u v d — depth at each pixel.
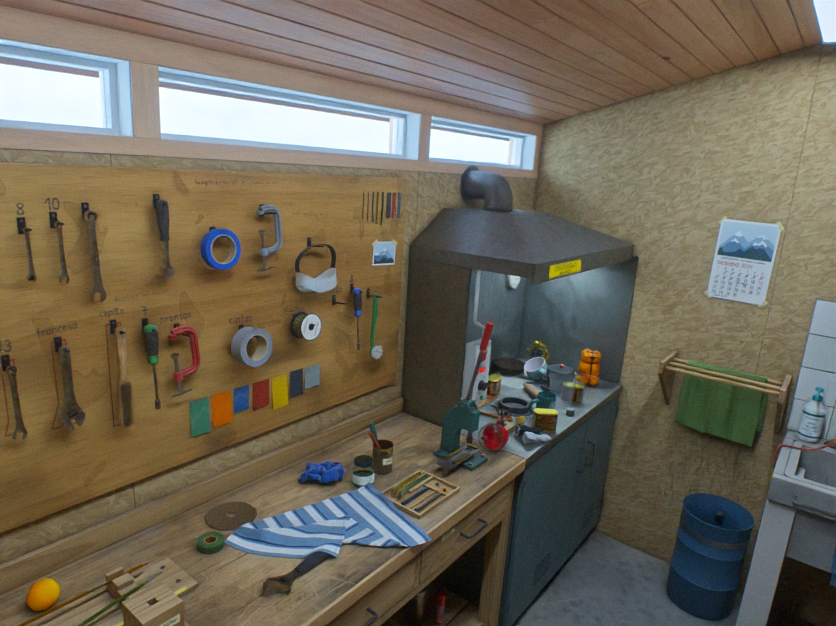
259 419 1.859
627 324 2.917
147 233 1.445
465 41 1.714
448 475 1.994
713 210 2.594
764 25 1.960
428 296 2.314
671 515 2.932
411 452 2.143
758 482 2.651
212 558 1.504
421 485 1.900
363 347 2.201
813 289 2.401
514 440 2.289
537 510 2.367
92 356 1.395
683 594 2.631
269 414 1.889
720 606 2.566
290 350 1.907
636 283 2.862
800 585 2.603
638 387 2.937
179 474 1.682
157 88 1.409
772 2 1.745
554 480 2.459
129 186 1.386
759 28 1.975
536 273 2.013
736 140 2.492
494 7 1.512
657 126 2.685
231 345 1.678
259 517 1.693
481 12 1.522
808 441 2.412
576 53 1.967
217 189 1.577
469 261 2.165
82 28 1.251
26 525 1.365
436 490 1.870
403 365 2.457
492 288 2.939
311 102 1.887
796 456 2.277
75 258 1.321
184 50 1.443
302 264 1.876
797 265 2.424
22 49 1.232
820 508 2.029
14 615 1.272
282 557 1.526
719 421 2.628
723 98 2.498
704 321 2.691
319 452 2.104
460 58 1.849
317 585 1.430
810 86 2.297
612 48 1.977
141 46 1.358
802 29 2.051
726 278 2.600
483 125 2.591
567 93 2.475
